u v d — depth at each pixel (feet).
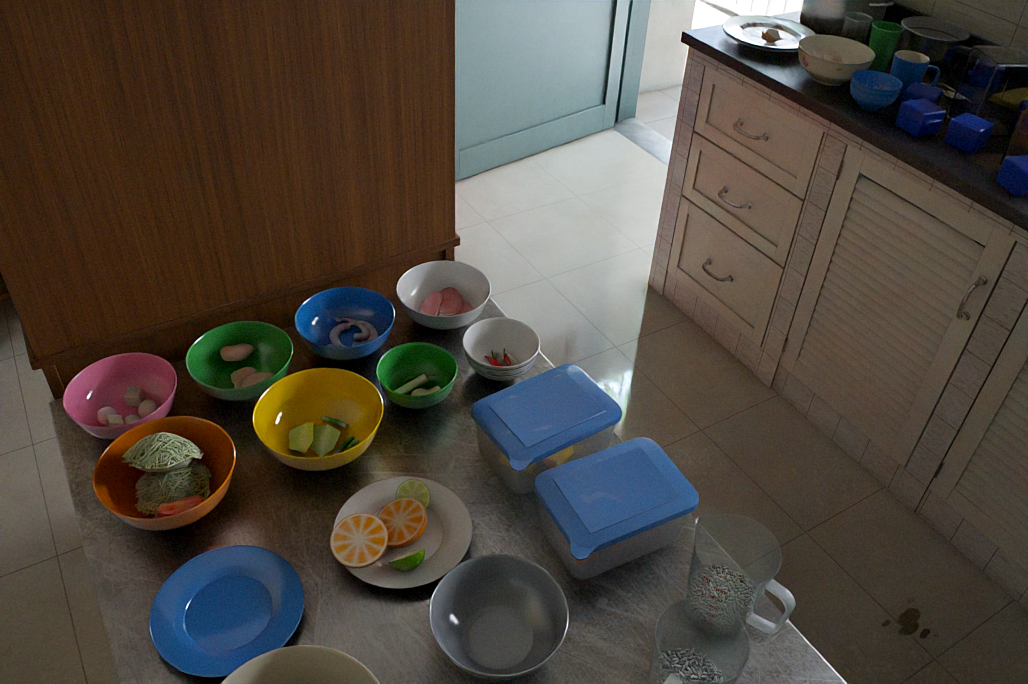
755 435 7.630
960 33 7.157
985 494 6.341
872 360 6.910
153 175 3.701
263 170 3.966
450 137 4.410
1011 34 6.938
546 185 10.919
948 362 6.255
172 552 3.326
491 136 10.890
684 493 3.327
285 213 4.162
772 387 8.108
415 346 4.080
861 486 7.207
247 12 3.505
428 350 4.087
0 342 8.170
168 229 3.886
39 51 3.175
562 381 3.792
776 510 6.974
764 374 8.123
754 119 7.255
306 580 3.258
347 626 3.115
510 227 10.116
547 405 3.670
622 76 11.960
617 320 8.830
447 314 4.416
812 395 7.664
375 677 2.698
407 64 4.036
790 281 7.444
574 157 11.537
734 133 7.518
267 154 3.930
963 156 5.861
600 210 10.500
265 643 2.997
